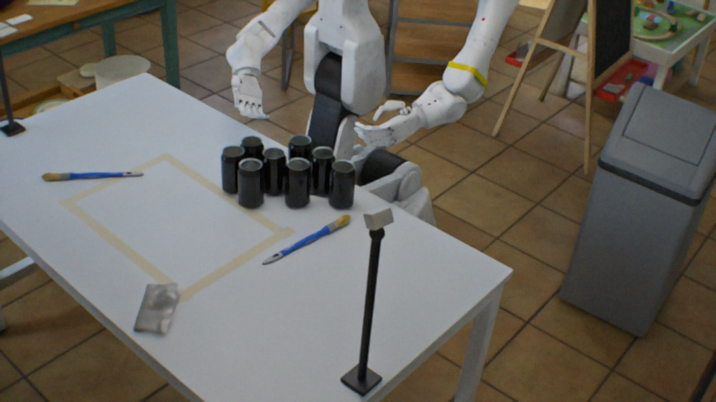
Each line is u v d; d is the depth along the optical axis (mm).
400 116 1902
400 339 1582
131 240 1785
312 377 1480
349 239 1847
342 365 1511
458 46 3992
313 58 2170
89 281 1656
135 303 1611
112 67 3343
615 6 3361
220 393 1428
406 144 3620
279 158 1913
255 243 1810
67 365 2350
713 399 2401
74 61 4146
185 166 2060
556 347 2573
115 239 1783
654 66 4171
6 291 2601
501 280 1758
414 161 3499
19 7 2830
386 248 1828
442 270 1774
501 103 4043
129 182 1981
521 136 3764
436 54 3884
